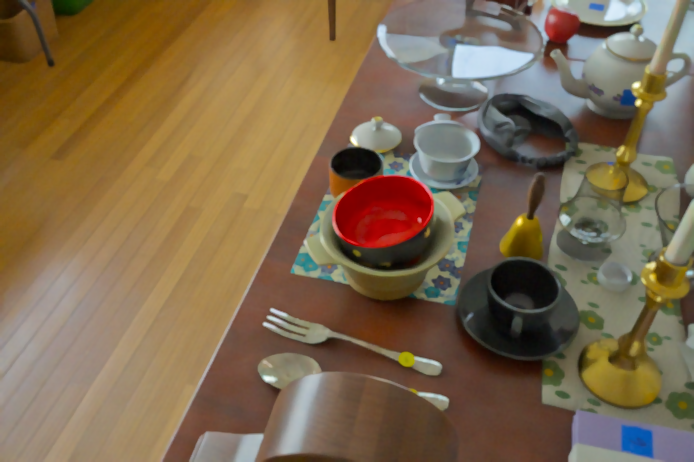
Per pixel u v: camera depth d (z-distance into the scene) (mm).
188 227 2051
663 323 836
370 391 535
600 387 758
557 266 906
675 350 807
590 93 1140
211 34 2924
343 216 869
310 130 2412
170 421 1577
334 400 532
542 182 840
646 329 711
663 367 789
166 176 2227
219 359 800
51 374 1672
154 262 1946
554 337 805
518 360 799
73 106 2525
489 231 957
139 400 1618
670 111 1172
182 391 1636
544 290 824
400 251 794
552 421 740
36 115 2483
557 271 899
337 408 526
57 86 2626
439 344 815
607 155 1080
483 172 1052
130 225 2058
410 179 857
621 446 686
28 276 1908
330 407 528
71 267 1932
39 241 2009
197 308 1822
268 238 2015
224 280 1895
